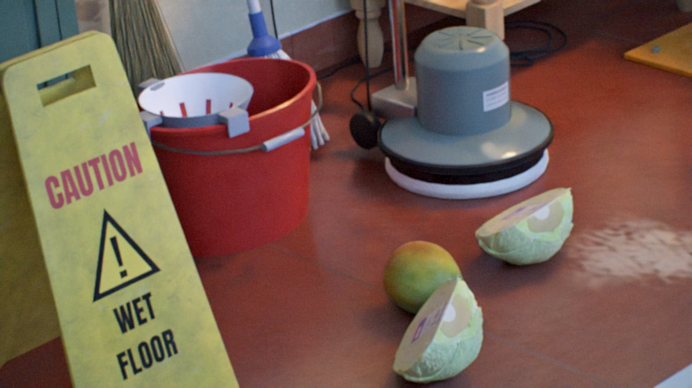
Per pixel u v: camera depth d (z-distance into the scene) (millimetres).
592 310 3485
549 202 3608
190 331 3237
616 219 3793
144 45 4008
